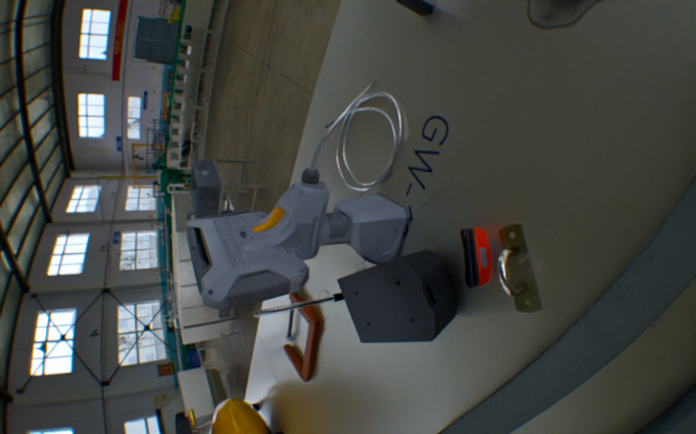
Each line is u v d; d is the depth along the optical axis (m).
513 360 0.278
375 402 0.466
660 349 0.169
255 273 0.259
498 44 0.278
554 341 0.235
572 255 0.234
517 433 0.267
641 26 0.166
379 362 0.456
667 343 0.165
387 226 0.382
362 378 0.495
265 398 0.987
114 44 16.046
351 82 0.494
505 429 0.241
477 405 0.284
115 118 18.932
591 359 0.186
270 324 0.875
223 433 0.801
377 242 0.386
